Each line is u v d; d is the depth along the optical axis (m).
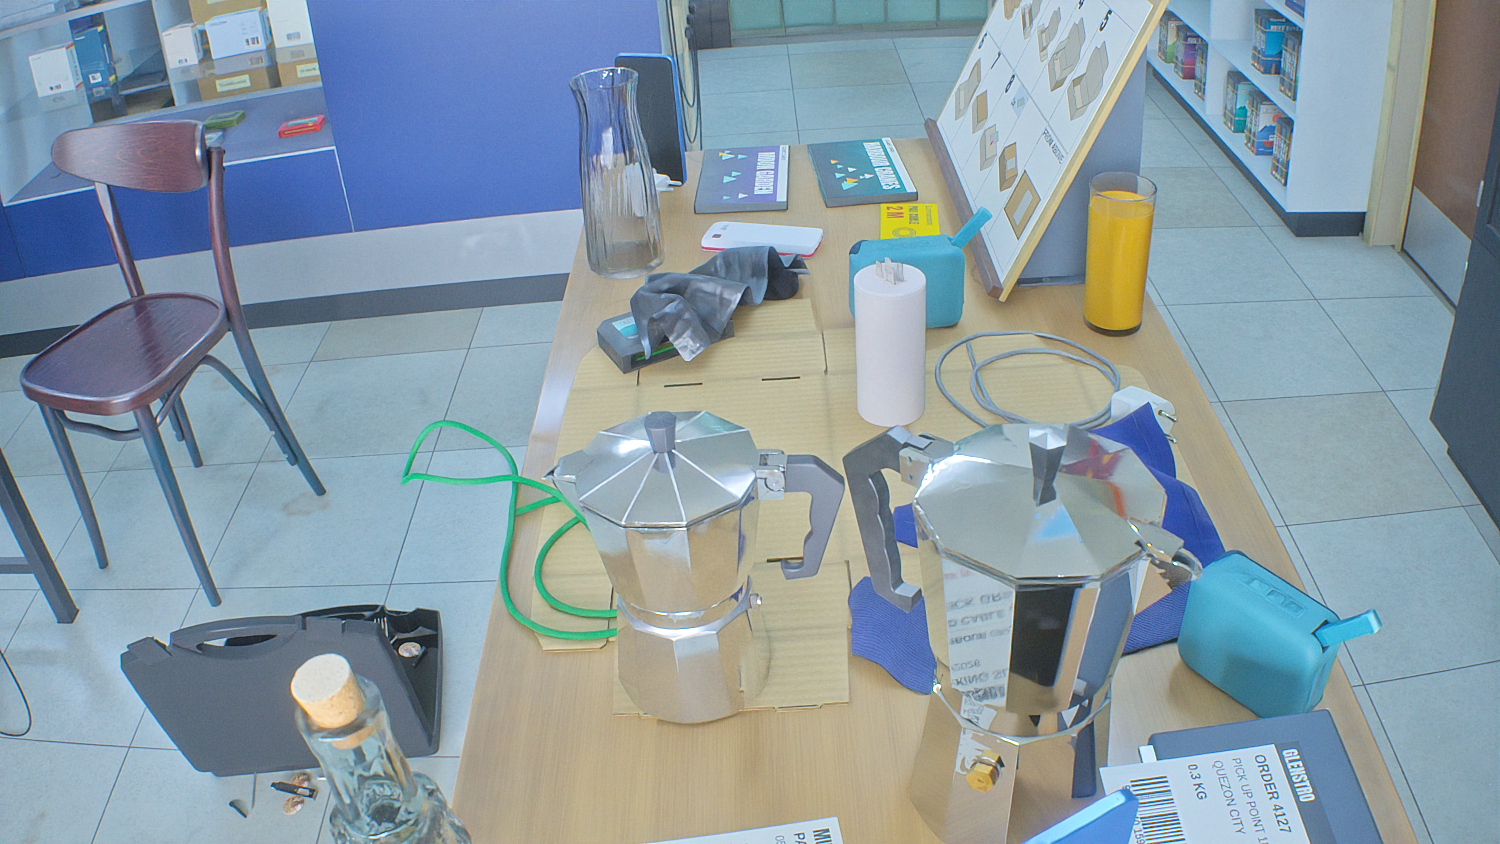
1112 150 1.083
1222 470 0.898
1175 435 0.940
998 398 0.995
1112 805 0.464
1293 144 2.781
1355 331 2.540
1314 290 2.702
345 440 2.453
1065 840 0.456
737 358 1.073
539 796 0.691
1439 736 1.582
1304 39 2.616
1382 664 1.721
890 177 1.358
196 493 2.331
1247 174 3.232
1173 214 3.069
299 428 2.505
